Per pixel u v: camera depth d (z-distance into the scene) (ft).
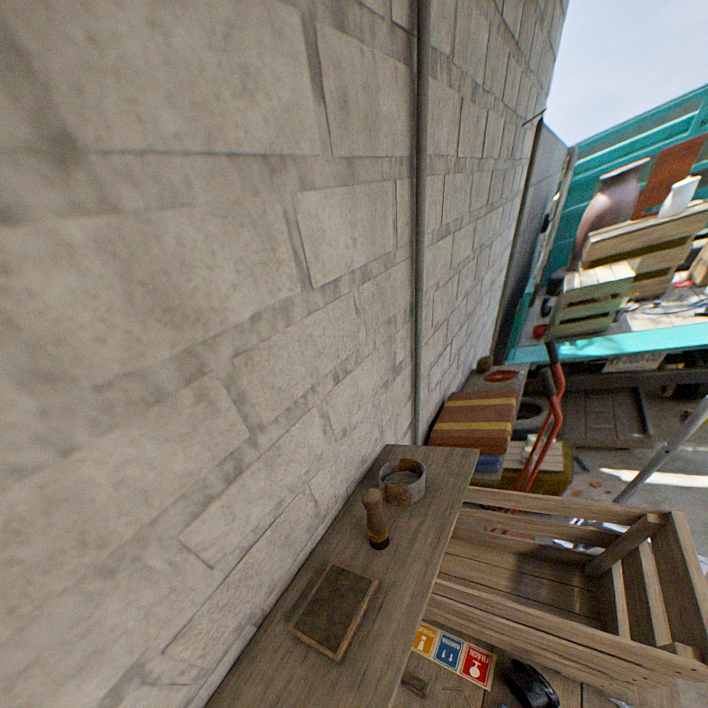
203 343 0.686
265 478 0.994
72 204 0.445
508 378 3.993
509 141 2.801
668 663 1.230
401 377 1.910
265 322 0.824
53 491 0.512
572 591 2.232
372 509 1.066
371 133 1.001
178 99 0.518
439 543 1.228
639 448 6.420
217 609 0.961
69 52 0.401
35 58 0.379
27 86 0.382
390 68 1.000
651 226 5.597
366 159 1.026
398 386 1.907
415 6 1.024
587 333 6.051
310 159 0.811
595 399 7.769
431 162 1.476
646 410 6.707
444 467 1.593
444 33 1.238
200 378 0.699
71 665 0.614
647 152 6.865
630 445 6.216
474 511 2.476
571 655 1.632
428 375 2.502
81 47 0.409
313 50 0.731
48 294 0.446
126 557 0.660
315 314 0.999
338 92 0.830
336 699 0.910
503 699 1.952
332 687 0.940
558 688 1.906
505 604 1.561
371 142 1.013
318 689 0.949
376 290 1.318
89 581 0.605
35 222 0.418
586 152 11.928
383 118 1.037
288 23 0.652
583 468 6.475
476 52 1.580
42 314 0.446
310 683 0.971
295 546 1.310
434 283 1.992
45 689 0.583
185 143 0.545
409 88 1.131
